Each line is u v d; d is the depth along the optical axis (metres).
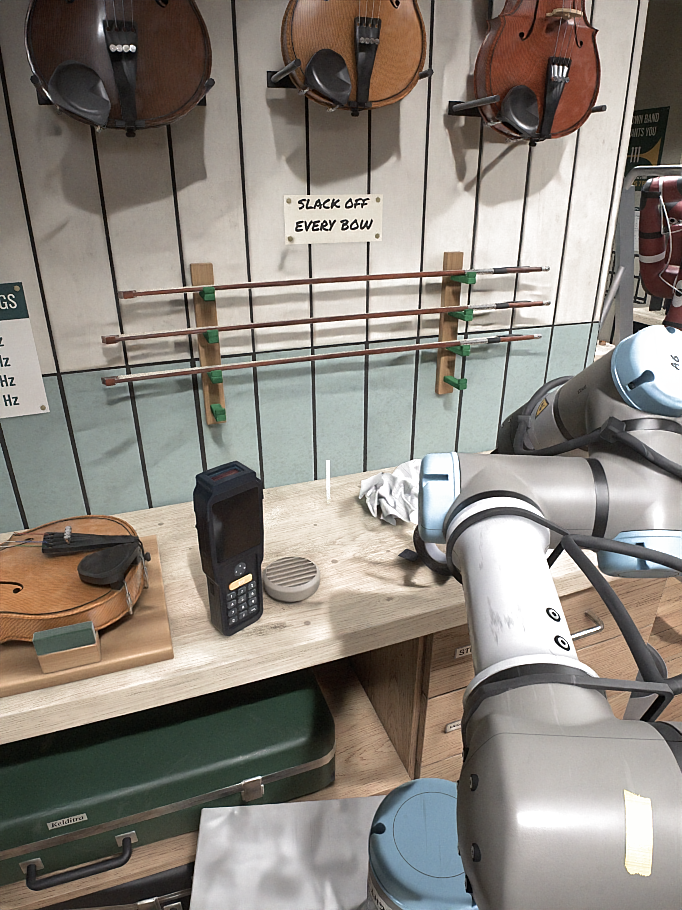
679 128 3.313
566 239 1.027
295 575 0.730
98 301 0.804
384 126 0.840
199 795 0.801
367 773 0.925
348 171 0.850
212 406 0.897
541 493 0.356
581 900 0.170
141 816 0.778
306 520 0.910
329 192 0.853
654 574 0.366
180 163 0.769
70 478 0.893
